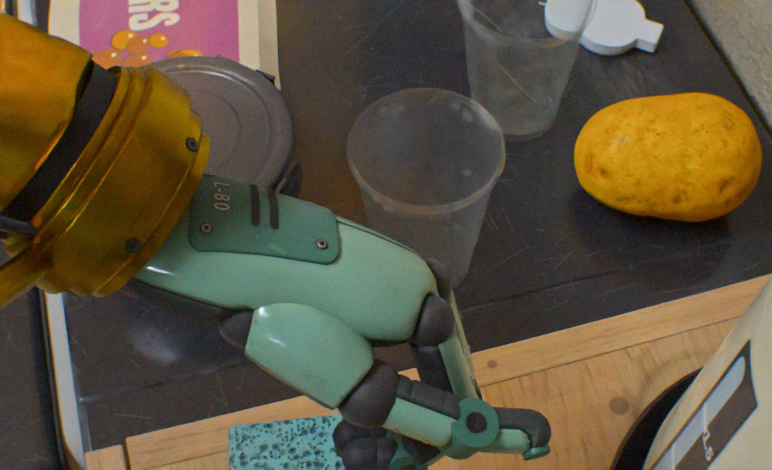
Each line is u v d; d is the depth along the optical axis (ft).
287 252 0.948
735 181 1.904
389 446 1.081
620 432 1.602
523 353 1.685
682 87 2.265
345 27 2.386
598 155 1.953
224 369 1.906
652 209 1.962
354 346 0.955
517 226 2.067
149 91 0.902
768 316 1.047
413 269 1.000
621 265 2.010
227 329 0.961
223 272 0.935
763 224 2.056
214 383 1.889
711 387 1.189
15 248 0.909
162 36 2.341
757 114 2.485
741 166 1.898
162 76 0.935
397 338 0.979
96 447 1.821
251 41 2.320
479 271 2.011
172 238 0.933
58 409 1.922
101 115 0.886
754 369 1.058
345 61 2.326
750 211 2.075
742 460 1.081
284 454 1.504
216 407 1.862
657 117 1.925
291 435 1.521
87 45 2.340
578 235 2.052
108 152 0.867
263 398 1.870
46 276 0.900
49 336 2.010
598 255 2.025
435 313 0.985
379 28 2.382
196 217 0.944
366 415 0.959
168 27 2.364
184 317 0.961
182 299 0.942
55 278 0.899
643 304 1.960
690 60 2.311
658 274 1.997
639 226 2.061
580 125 2.209
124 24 2.380
